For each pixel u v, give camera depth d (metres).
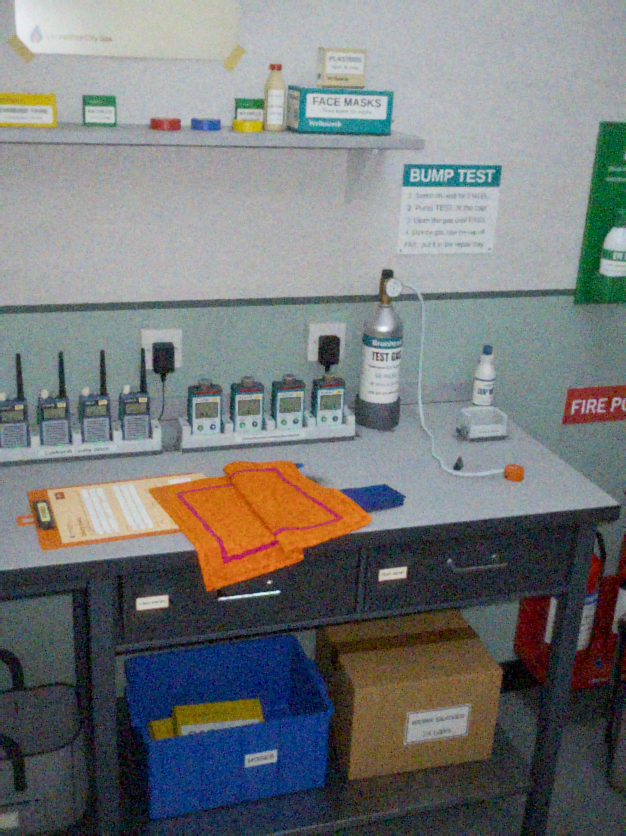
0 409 1.870
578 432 2.531
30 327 2.017
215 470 1.926
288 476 1.903
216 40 1.924
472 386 2.367
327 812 2.039
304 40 1.975
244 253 2.096
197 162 1.998
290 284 2.152
